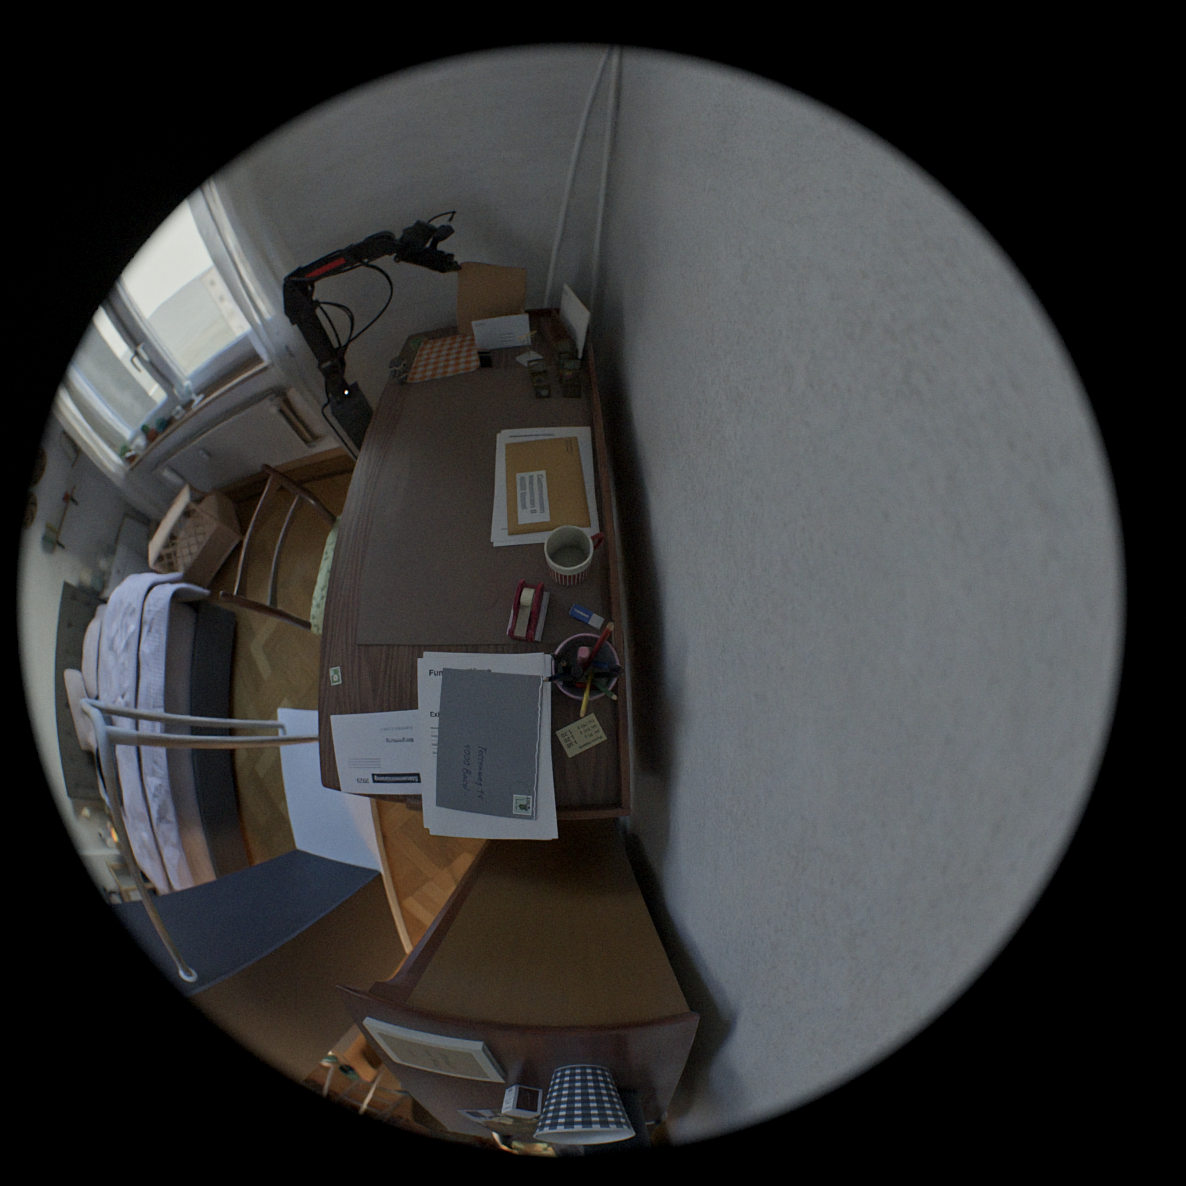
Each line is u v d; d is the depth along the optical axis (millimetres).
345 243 560
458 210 574
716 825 355
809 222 95
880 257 64
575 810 526
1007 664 57
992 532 65
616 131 294
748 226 158
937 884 55
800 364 180
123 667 605
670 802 560
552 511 697
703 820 399
